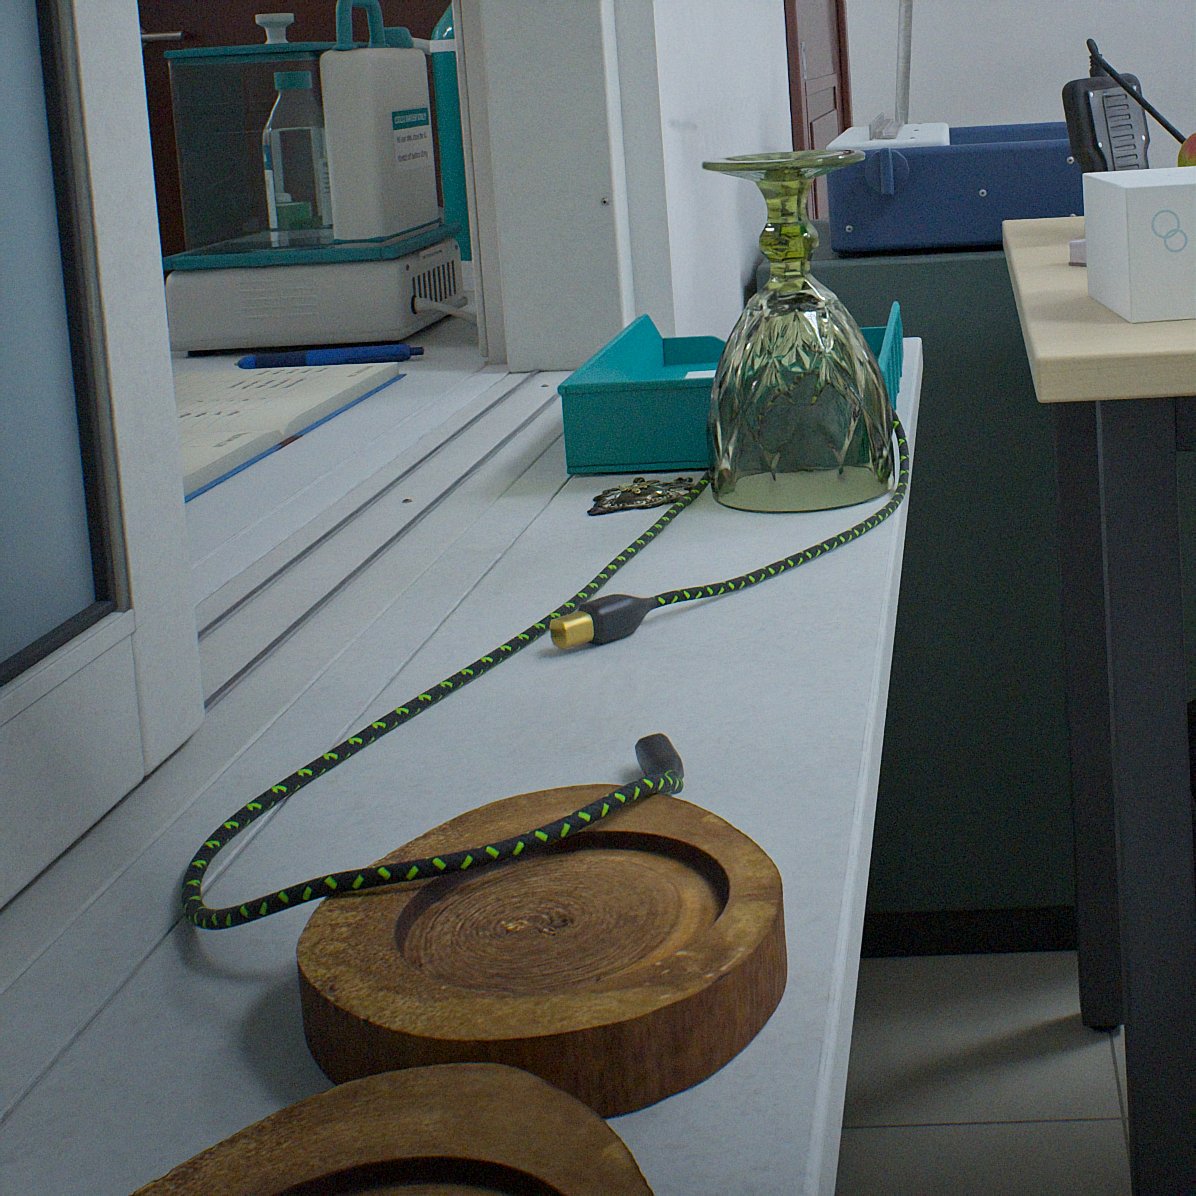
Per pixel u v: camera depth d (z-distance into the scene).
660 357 1.221
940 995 1.687
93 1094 0.389
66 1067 0.400
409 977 0.391
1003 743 1.726
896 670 1.723
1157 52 3.548
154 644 0.561
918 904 1.745
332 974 0.394
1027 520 1.704
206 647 0.691
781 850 0.489
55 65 0.528
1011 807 1.732
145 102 0.574
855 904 0.467
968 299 1.686
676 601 0.696
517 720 0.597
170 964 0.444
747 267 1.749
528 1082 0.349
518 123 1.249
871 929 1.759
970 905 1.743
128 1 0.566
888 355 0.977
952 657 1.720
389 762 0.566
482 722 0.596
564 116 1.248
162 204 3.639
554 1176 0.319
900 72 2.066
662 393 0.934
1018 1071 1.556
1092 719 1.577
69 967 0.445
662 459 0.937
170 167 3.631
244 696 0.634
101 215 0.540
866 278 1.687
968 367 1.692
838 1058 0.400
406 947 0.414
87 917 0.472
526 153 1.251
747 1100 0.373
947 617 1.716
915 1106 1.513
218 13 3.598
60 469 0.527
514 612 0.714
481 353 1.312
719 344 1.232
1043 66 3.558
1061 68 3.557
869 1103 1.521
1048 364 0.916
